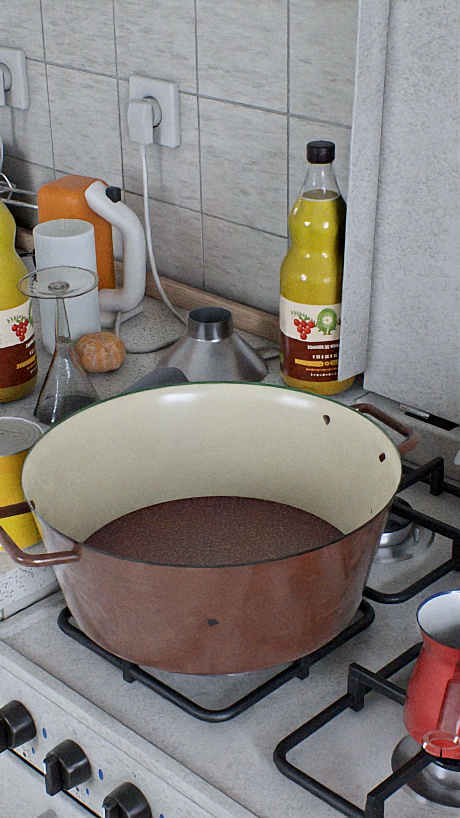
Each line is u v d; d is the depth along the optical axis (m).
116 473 1.245
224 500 1.278
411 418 1.443
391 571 1.268
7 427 1.224
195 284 1.746
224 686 1.117
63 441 1.193
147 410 1.252
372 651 1.156
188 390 1.259
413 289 1.403
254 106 1.565
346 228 1.384
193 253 1.728
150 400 1.251
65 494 1.192
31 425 1.227
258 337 1.657
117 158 1.774
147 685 1.101
